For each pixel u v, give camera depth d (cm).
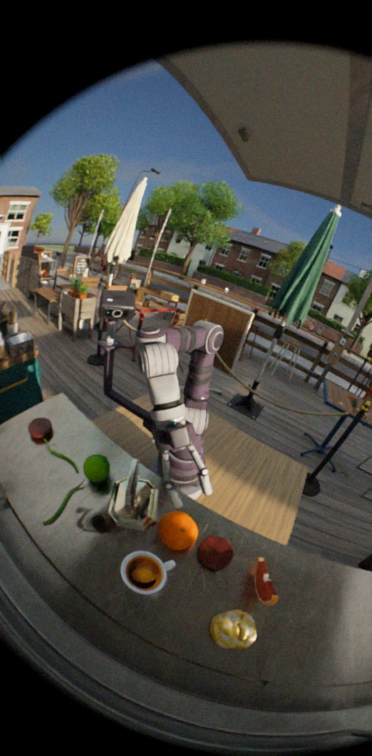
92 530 23.5
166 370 23.7
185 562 27.4
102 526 24.5
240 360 391.4
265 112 18.7
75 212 502.7
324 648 18.6
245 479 69.8
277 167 44.8
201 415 44.9
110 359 50.7
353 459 258.3
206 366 40.8
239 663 14.4
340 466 234.3
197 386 41.7
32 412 31.9
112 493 30.6
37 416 32.2
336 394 208.4
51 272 477.5
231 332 193.6
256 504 62.5
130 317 42.6
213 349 39.1
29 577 10.0
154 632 14.8
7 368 41.3
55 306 268.4
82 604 13.3
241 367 364.3
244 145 35.1
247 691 10.2
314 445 251.0
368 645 18.8
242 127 25.9
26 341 47.6
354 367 408.0
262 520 58.1
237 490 64.4
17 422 27.1
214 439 80.2
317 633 21.5
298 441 245.0
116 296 38.4
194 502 38.6
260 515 59.5
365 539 151.0
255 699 8.7
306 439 255.4
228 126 25.7
